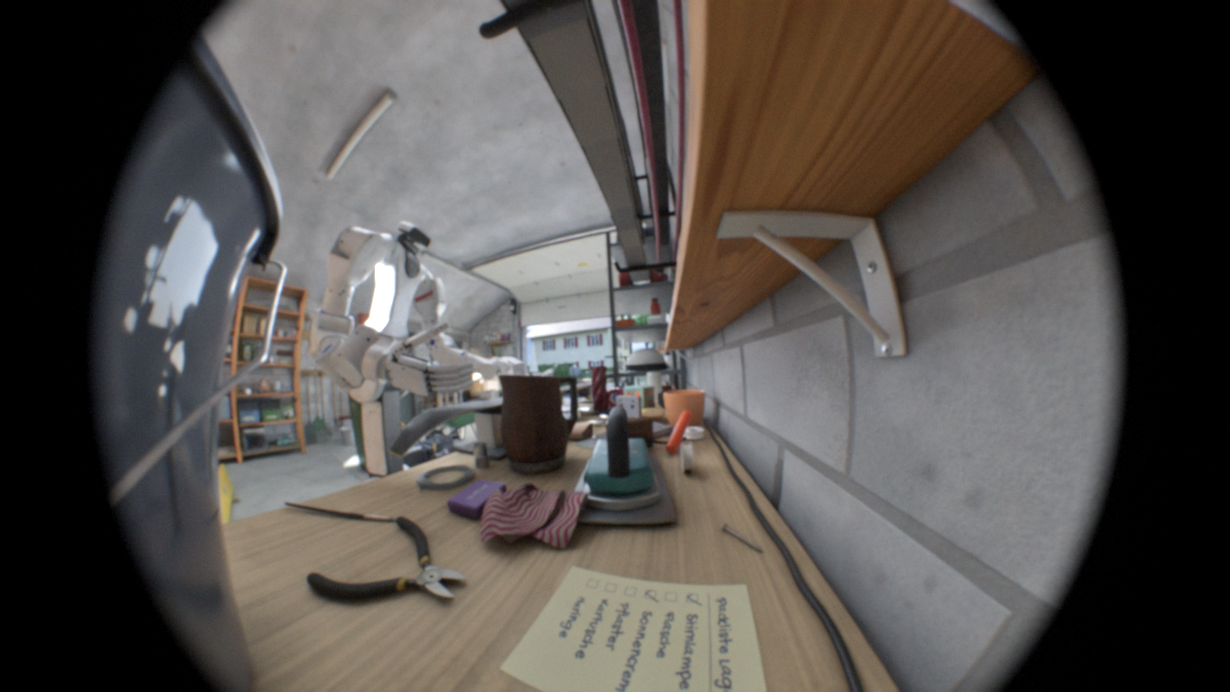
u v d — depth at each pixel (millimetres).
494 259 3500
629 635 84
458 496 230
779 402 242
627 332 1454
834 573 90
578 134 320
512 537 180
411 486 256
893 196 55
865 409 103
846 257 111
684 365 1280
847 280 115
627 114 1283
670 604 106
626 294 1500
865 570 63
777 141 54
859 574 66
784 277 189
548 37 140
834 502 119
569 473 358
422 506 213
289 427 1421
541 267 3782
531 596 116
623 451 242
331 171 910
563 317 4752
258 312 1030
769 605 83
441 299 887
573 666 62
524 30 124
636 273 1002
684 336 613
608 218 2729
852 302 88
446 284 3664
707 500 243
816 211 88
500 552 163
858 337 111
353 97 519
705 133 58
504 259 3340
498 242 3016
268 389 1173
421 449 1812
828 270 135
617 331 1412
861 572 66
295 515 97
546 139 1477
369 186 1346
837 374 137
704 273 189
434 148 1270
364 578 81
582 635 85
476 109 1050
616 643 79
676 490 280
